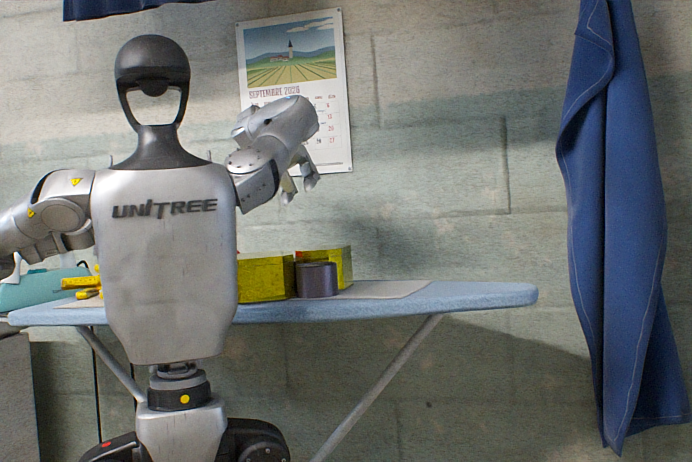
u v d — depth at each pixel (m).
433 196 1.659
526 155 1.596
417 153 1.664
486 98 1.612
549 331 1.606
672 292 1.527
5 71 1.991
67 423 2.010
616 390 1.462
